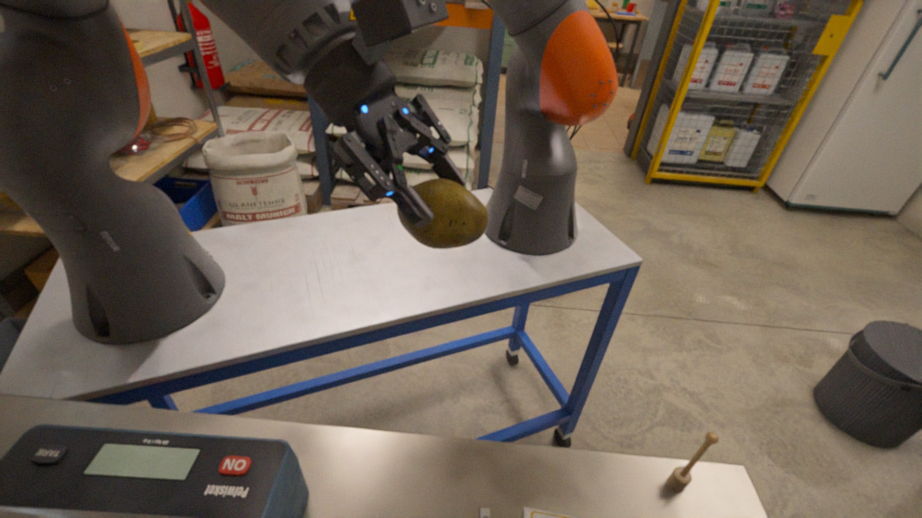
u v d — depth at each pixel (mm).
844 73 2518
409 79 2671
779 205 2986
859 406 1526
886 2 2291
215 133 2140
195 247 778
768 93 2681
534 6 683
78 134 548
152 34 1862
